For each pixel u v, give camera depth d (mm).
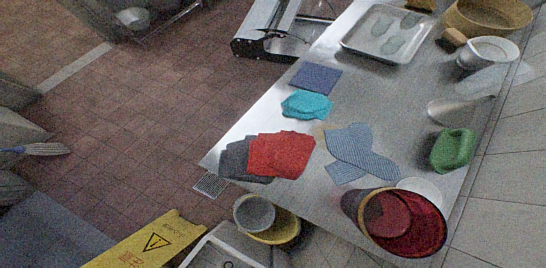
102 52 1770
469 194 411
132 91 1589
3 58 1761
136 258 786
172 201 1237
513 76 535
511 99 486
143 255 812
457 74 562
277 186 444
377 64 582
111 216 1207
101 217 1206
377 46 607
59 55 1764
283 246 1126
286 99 507
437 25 645
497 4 647
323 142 484
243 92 1566
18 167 1345
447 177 445
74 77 1658
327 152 474
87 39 1841
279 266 901
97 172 1321
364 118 510
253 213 1061
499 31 569
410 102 527
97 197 1255
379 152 472
